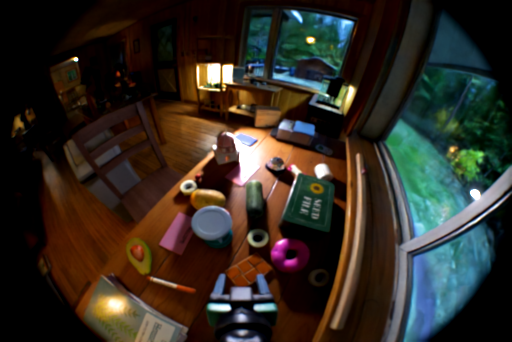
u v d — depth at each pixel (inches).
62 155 49.71
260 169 23.85
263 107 31.69
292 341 6.96
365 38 42.99
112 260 9.74
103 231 31.71
